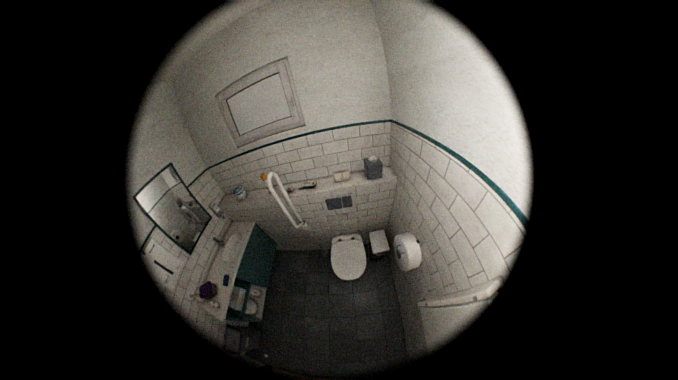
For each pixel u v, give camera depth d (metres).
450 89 0.237
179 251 0.460
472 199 0.243
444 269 0.340
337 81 0.664
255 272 0.952
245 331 0.482
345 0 0.270
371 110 0.777
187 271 0.448
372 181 0.914
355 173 1.043
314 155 0.976
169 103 0.421
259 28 0.369
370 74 0.625
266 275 1.091
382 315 0.753
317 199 1.011
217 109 0.683
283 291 1.160
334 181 1.012
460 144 0.279
